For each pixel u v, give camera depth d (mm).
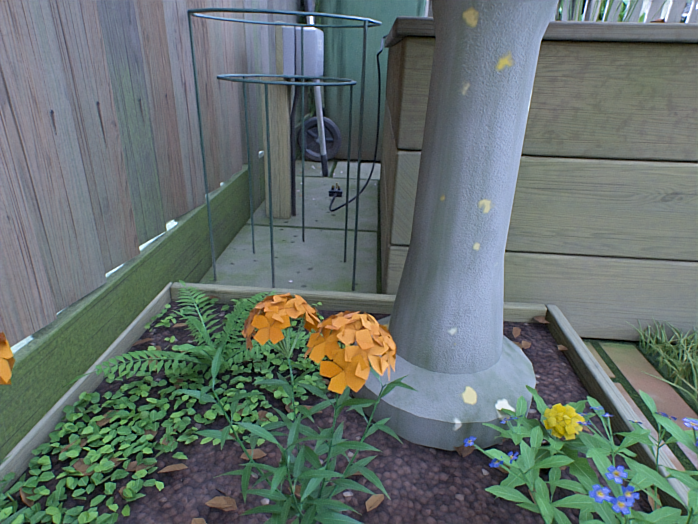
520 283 797
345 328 294
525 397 545
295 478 305
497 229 492
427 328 529
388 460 505
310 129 2057
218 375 626
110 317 641
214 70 1022
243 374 635
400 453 516
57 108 522
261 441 509
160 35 754
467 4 406
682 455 596
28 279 492
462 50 426
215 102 1042
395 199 747
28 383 494
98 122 602
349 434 545
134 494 447
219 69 1041
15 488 451
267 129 797
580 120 684
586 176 716
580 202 733
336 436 375
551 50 649
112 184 639
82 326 579
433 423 511
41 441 513
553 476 412
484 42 416
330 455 362
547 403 605
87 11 566
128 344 685
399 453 515
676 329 809
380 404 541
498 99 434
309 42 1126
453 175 467
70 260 565
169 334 715
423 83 674
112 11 628
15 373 475
